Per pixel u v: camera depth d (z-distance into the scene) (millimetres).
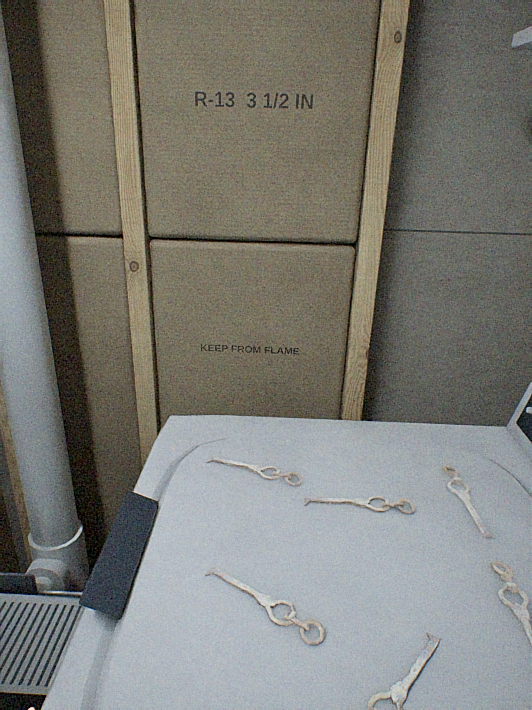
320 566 564
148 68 786
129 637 480
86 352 988
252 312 940
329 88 786
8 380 850
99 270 922
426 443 822
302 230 873
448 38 823
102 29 775
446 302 997
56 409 911
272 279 913
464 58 833
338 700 431
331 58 770
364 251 876
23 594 915
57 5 763
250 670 453
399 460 753
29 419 879
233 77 786
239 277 914
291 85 787
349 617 505
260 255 897
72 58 790
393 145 889
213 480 700
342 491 684
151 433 1039
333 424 870
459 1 803
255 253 896
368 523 629
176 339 967
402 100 861
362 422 878
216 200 859
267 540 599
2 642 806
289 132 813
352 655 468
